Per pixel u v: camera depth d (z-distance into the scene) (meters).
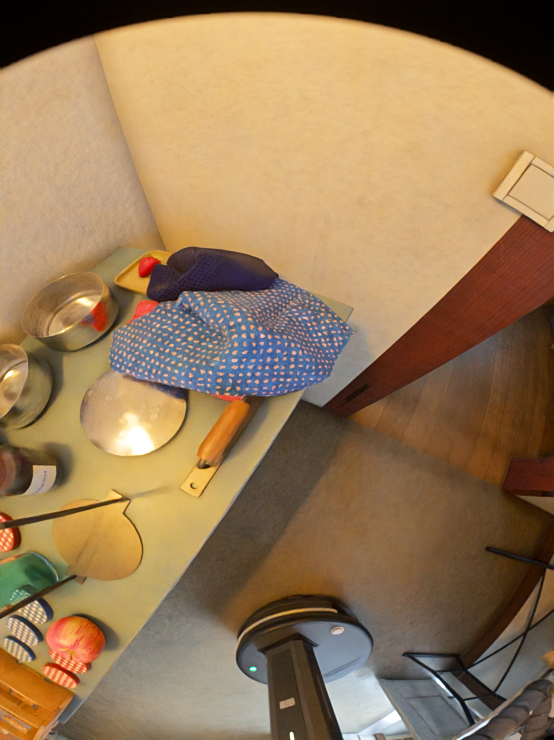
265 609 0.841
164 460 0.281
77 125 0.110
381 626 0.876
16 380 0.307
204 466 0.247
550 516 0.981
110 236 0.340
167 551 0.255
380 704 0.656
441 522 1.017
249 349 0.235
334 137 0.144
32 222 0.205
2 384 0.305
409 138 0.111
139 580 0.244
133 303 0.336
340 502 1.055
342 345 0.306
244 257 0.319
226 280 0.280
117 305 0.319
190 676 0.784
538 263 0.172
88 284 0.319
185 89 0.089
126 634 0.219
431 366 0.510
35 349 0.320
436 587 0.923
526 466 0.946
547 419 1.143
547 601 0.602
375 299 0.409
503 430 1.129
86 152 0.165
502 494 1.039
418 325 0.415
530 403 1.170
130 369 0.272
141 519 0.264
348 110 0.098
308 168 0.203
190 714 0.656
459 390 1.186
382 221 0.248
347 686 0.745
